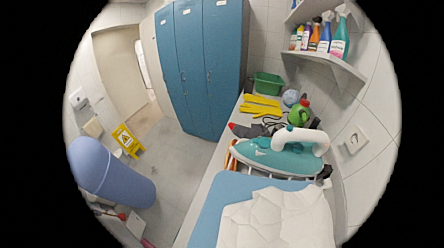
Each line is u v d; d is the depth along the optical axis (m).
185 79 0.833
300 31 0.427
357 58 0.130
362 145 0.117
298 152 0.184
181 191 0.834
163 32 0.536
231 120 0.513
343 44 0.126
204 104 0.974
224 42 0.553
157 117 1.869
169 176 0.953
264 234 0.076
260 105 0.639
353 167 0.140
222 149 0.374
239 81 0.745
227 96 0.842
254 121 0.510
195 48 0.619
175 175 0.981
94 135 0.414
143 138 1.366
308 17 0.305
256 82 0.737
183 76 0.816
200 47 0.608
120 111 1.432
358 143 0.135
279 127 0.295
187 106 1.064
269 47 0.815
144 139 1.352
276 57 0.862
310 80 0.578
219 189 0.178
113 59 0.867
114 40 0.654
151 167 0.988
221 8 0.382
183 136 1.505
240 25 0.451
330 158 0.273
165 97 1.510
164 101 1.595
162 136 1.462
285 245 0.056
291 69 0.887
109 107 0.680
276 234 0.078
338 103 0.291
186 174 1.017
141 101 2.070
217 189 0.178
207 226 0.109
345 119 0.239
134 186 0.466
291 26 0.585
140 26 0.657
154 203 0.622
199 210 0.191
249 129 0.449
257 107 0.583
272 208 0.128
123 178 0.383
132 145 0.971
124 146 0.835
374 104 0.088
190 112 1.116
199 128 1.274
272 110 0.553
